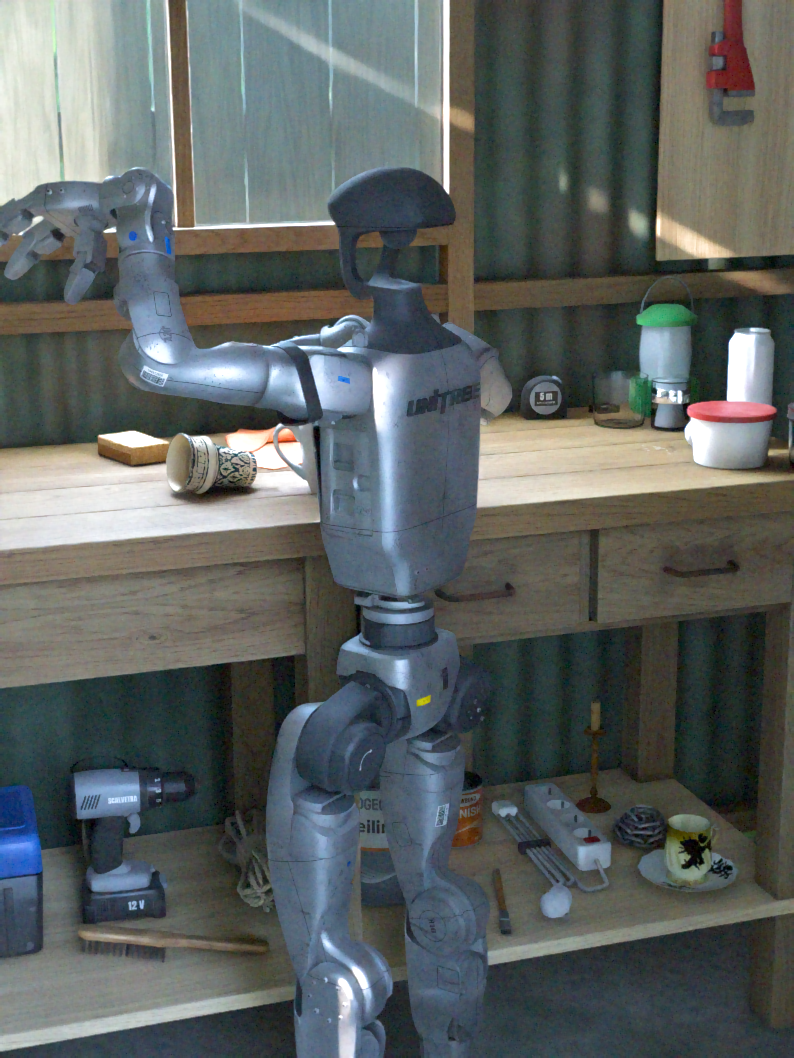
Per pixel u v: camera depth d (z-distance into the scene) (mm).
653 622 2446
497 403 2256
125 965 2435
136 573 2185
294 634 2272
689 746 3252
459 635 2332
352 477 1960
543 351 2969
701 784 3266
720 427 2450
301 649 2281
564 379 2979
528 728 3133
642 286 2938
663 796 2986
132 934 2426
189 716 2921
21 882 2433
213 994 2356
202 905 2608
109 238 2635
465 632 2334
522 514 2287
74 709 2846
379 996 2079
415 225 1909
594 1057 2597
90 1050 2627
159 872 2618
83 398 2735
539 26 2832
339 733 1991
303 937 2081
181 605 2214
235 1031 2675
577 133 2893
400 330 1952
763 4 2869
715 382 3075
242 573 2230
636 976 2827
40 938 2469
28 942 2462
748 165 2929
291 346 1874
